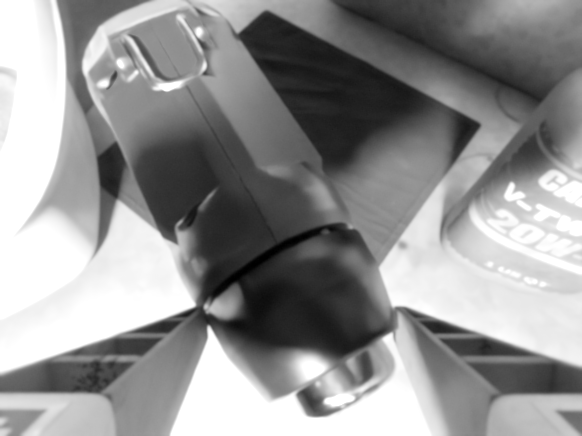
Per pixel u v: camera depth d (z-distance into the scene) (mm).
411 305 294
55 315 294
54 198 224
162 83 125
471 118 362
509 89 376
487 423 63
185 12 138
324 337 97
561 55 328
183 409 267
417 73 386
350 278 104
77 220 258
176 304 296
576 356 278
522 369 78
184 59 134
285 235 105
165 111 124
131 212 328
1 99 307
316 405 102
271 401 105
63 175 237
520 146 195
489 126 359
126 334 95
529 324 287
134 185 338
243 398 269
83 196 271
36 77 193
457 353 93
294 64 392
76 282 304
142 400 75
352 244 112
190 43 131
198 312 117
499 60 364
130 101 132
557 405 59
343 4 423
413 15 382
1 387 70
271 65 392
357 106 369
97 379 79
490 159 345
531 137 185
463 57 385
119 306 296
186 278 116
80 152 276
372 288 108
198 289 112
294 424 262
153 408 80
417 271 304
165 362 87
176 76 131
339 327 98
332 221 114
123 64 130
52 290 281
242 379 274
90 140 320
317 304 99
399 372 275
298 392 106
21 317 294
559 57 330
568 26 308
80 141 281
